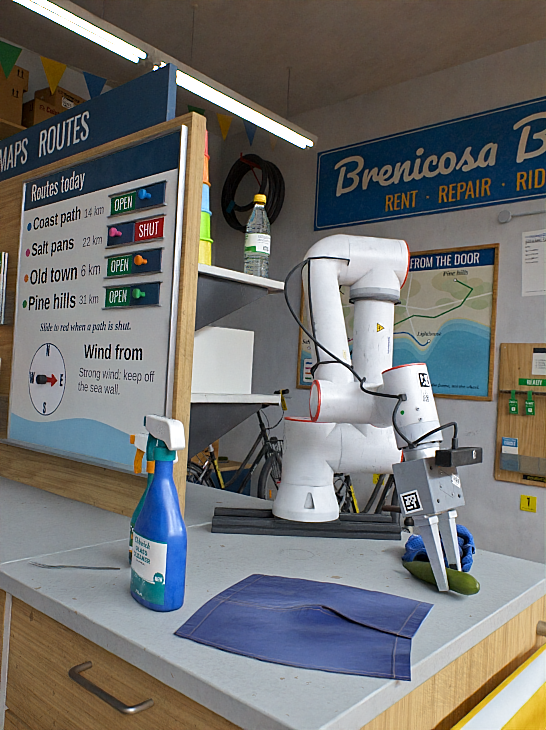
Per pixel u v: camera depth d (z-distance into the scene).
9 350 1.815
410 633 0.818
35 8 3.075
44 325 1.663
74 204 1.593
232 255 5.756
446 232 4.349
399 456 1.345
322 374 1.159
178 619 0.837
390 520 1.406
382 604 0.925
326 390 1.119
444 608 0.931
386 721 0.708
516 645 1.028
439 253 4.370
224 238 5.839
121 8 3.888
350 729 0.633
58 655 0.929
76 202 1.587
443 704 0.821
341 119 5.004
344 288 4.894
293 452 1.323
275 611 0.874
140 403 1.369
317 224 5.093
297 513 1.296
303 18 3.891
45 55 4.531
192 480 4.062
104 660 0.852
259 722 0.621
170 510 0.873
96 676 0.863
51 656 0.942
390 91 4.711
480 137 4.203
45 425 1.634
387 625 0.840
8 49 3.388
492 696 0.814
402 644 0.785
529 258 3.961
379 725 0.696
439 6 3.693
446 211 4.341
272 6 3.782
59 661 0.927
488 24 3.850
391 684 0.694
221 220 5.878
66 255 1.607
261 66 4.523
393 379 1.053
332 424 1.337
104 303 1.481
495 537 4.016
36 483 1.674
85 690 0.878
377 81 4.655
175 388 1.312
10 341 1.814
